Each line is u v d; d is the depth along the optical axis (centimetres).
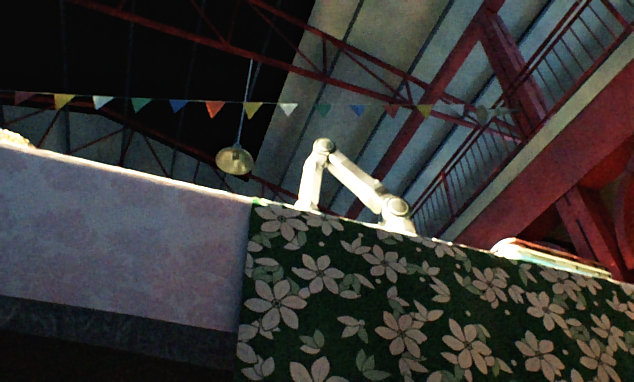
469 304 94.2
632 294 118.0
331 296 83.7
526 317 98.2
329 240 92.8
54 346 138.4
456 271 99.7
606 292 114.8
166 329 131.0
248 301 76.3
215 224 86.5
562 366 91.9
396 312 85.8
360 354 77.6
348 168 161.2
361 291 86.9
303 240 90.2
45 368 150.8
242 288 79.5
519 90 585.7
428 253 100.4
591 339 99.9
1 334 132.0
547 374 89.4
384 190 155.9
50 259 70.9
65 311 122.4
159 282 74.8
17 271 67.9
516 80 596.5
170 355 144.4
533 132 543.1
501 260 108.5
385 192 155.4
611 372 95.5
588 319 104.4
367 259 93.0
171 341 136.9
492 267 105.5
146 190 86.0
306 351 74.4
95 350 140.9
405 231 142.3
